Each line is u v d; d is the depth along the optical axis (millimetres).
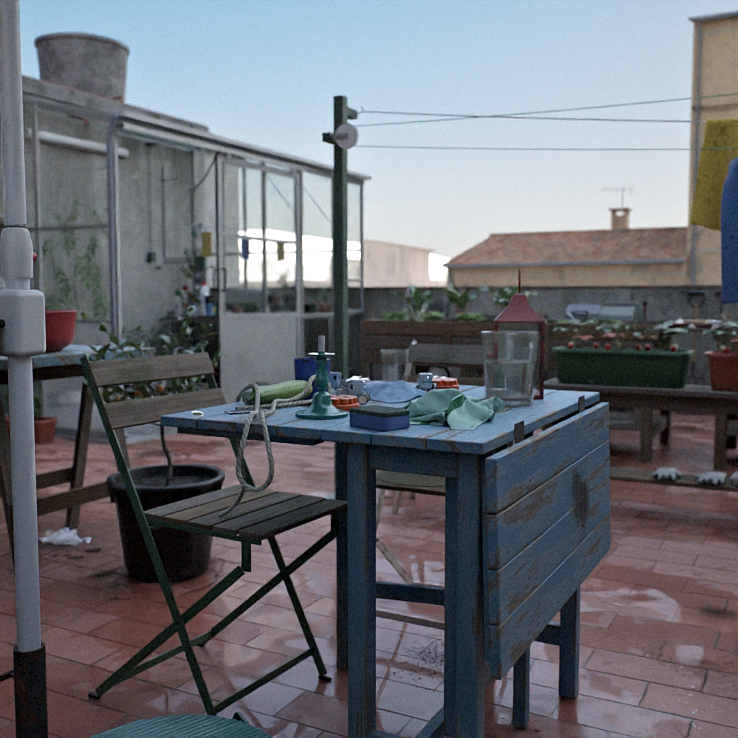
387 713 1965
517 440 1483
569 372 3888
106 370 1980
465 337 5402
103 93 8947
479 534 1407
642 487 4284
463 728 1442
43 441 5534
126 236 8501
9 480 2900
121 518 2862
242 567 1783
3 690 2078
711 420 6594
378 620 2529
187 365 2200
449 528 1500
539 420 1603
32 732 1449
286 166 7028
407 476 2264
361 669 1528
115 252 5500
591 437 1876
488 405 1639
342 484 2145
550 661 2245
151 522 1917
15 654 1441
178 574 2861
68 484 4351
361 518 1506
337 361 3932
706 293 7000
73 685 2106
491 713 1965
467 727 1438
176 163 9111
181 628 1855
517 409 1729
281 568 2186
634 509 3844
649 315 7223
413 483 2208
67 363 2966
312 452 5243
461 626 1430
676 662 2239
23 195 1397
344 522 2152
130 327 8596
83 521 3638
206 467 3100
